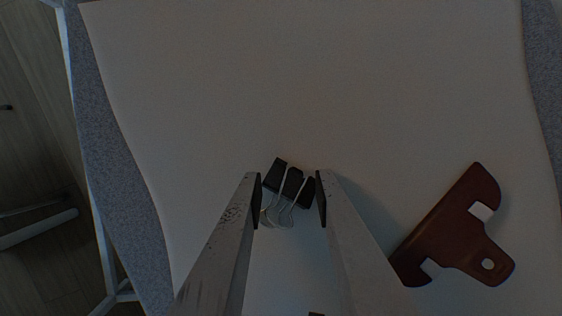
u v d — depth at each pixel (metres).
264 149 0.168
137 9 0.160
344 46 0.160
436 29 0.157
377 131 0.165
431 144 0.165
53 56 1.037
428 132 0.164
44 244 1.122
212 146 0.169
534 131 0.162
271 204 0.171
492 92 0.160
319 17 0.159
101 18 0.161
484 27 0.156
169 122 0.167
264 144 0.167
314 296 0.177
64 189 1.094
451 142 0.164
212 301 0.076
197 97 0.166
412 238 0.163
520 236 0.169
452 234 0.155
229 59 0.163
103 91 0.168
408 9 0.156
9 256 1.132
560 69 0.159
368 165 0.167
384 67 0.161
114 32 0.162
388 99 0.162
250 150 0.168
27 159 1.084
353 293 0.076
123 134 0.169
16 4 1.020
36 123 1.068
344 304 0.088
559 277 0.171
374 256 0.088
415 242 0.162
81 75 0.167
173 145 0.169
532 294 0.173
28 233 0.877
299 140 0.166
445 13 0.156
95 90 0.168
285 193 0.153
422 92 0.161
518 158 0.164
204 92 0.165
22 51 1.039
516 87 0.159
